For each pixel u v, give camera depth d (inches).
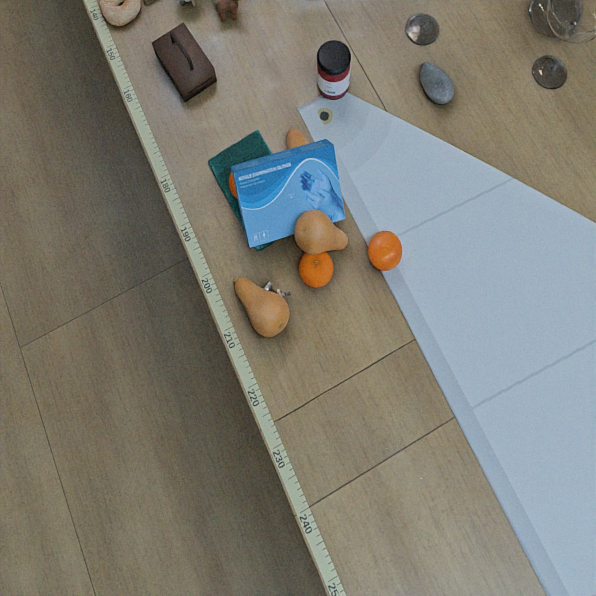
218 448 65.75
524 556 39.12
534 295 44.31
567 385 42.32
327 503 40.31
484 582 38.71
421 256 45.38
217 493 64.36
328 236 41.98
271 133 48.80
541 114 48.87
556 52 50.61
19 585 62.04
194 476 64.92
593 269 44.83
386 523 39.87
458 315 43.97
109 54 51.36
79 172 76.14
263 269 45.34
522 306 44.03
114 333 69.81
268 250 45.78
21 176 76.13
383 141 48.36
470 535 39.56
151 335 69.66
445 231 45.95
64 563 62.58
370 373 42.85
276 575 61.87
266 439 41.61
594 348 43.05
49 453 65.92
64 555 62.81
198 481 64.76
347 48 47.23
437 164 47.64
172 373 68.30
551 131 48.39
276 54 51.07
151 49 51.45
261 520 63.47
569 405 41.90
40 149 77.23
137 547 62.91
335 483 40.68
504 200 46.62
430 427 41.66
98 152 76.95
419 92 49.70
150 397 67.54
